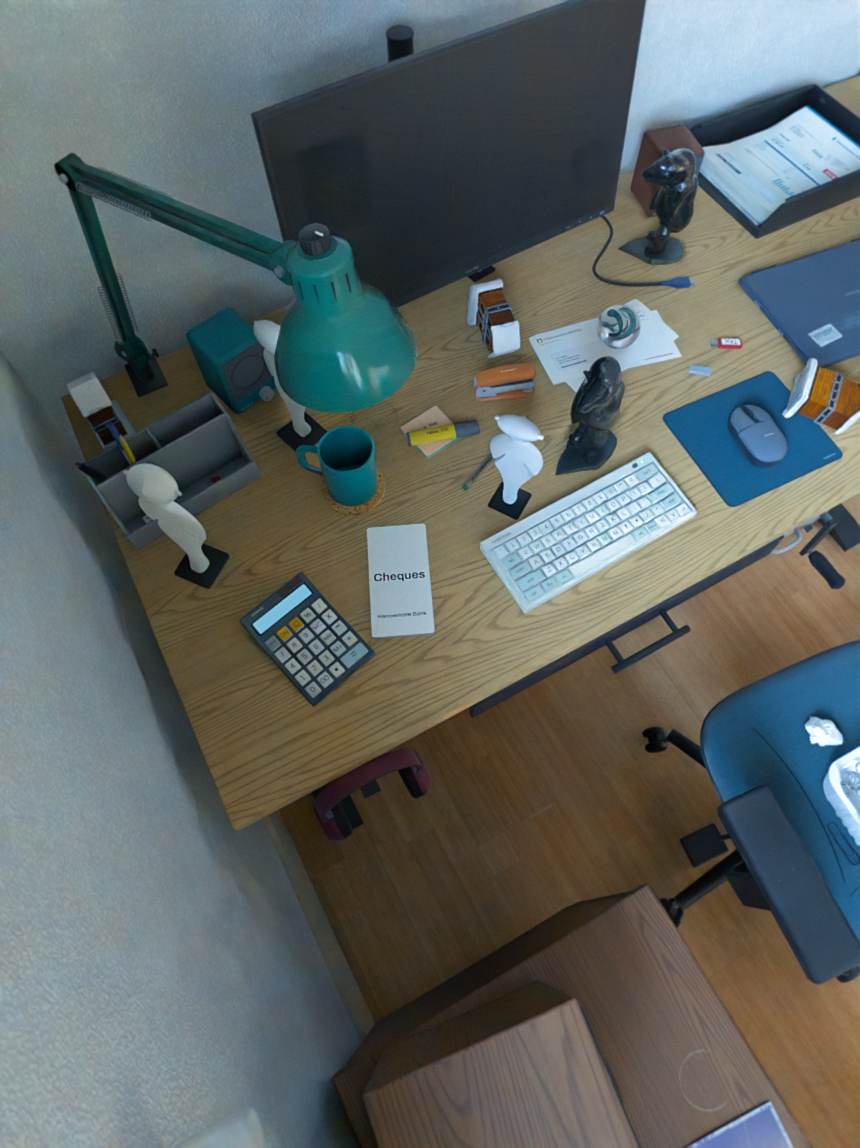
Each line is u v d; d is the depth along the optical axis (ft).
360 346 2.213
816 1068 4.523
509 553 3.439
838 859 3.664
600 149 3.467
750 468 3.676
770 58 4.603
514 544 3.426
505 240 3.586
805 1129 4.381
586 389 3.189
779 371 3.954
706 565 3.453
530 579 3.362
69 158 2.635
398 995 4.750
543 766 5.384
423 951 4.863
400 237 3.243
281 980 3.086
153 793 2.625
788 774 3.854
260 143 2.615
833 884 3.607
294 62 3.239
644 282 4.251
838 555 6.100
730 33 4.284
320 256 2.054
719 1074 2.598
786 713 4.010
